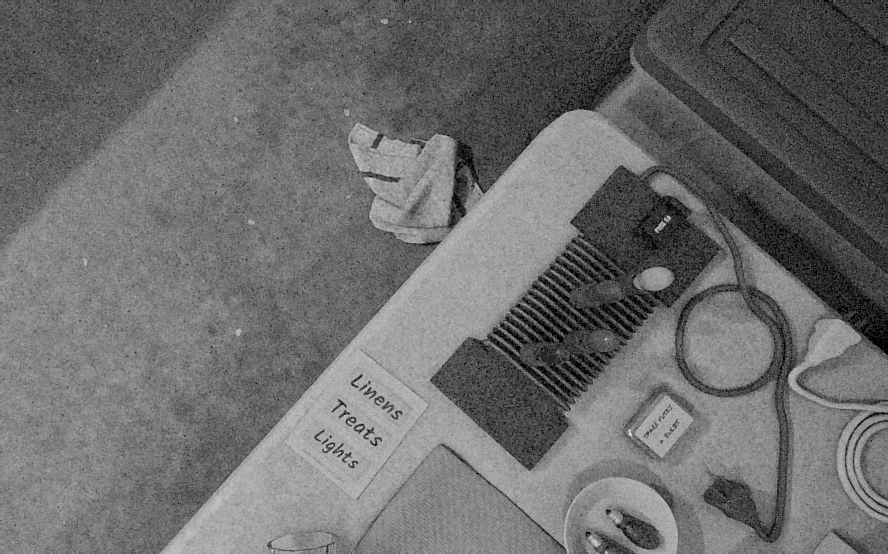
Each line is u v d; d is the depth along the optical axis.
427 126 1.390
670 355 0.603
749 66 0.683
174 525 1.310
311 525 0.589
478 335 0.605
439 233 1.342
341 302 1.353
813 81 0.676
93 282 1.358
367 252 1.364
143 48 1.408
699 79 0.674
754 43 0.680
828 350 0.582
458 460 0.588
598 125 0.625
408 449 0.595
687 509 0.590
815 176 0.664
